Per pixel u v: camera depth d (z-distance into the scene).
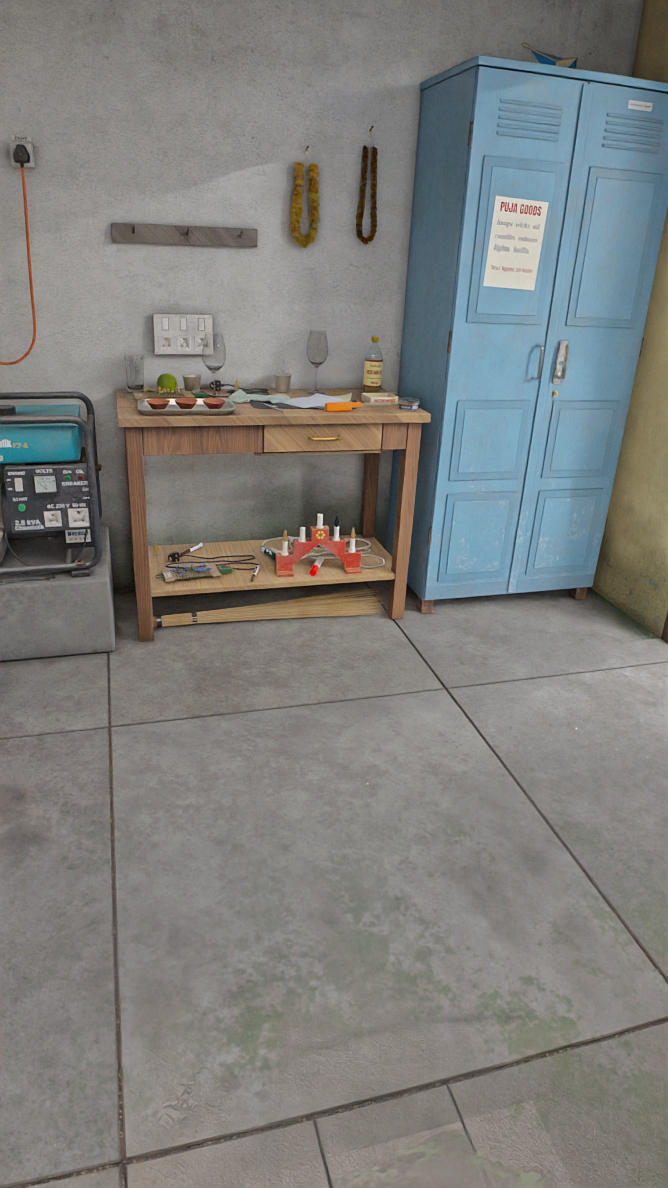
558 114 2.282
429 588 2.892
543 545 2.944
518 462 2.760
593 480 2.888
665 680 2.573
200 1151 1.159
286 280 2.726
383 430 2.574
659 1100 1.259
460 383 2.574
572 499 2.890
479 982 1.465
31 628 2.457
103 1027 1.341
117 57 2.303
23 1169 1.117
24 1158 1.132
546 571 3.004
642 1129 1.213
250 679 2.463
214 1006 1.393
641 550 2.927
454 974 1.480
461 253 2.388
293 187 2.577
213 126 2.456
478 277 2.431
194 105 2.415
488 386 2.607
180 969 1.462
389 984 1.453
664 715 2.372
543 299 2.521
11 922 1.540
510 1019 1.393
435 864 1.751
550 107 2.265
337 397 2.744
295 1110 1.224
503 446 2.713
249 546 3.021
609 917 1.624
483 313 2.484
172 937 1.530
